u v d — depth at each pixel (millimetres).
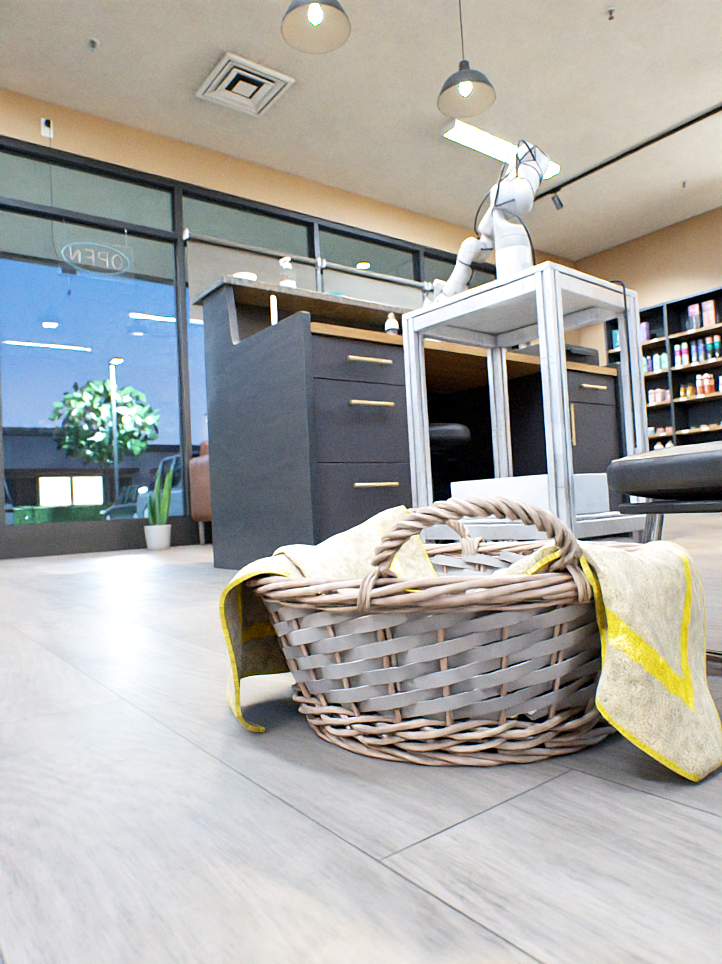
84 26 3530
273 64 3937
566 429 1454
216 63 3898
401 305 5895
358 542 793
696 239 6433
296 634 527
